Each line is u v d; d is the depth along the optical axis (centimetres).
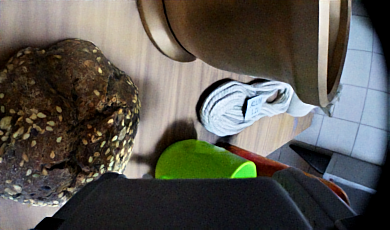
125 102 12.9
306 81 8.3
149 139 19.9
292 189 7.4
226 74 26.8
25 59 10.1
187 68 21.4
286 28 7.3
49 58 11.1
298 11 6.5
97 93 11.4
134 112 14.1
